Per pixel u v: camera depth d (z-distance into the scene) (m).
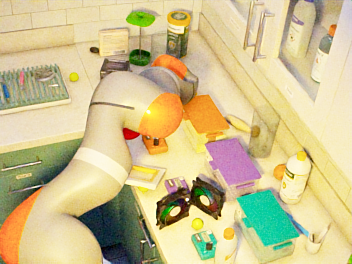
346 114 1.162
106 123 1.206
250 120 2.195
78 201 1.167
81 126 1.941
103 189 1.180
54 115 1.948
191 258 1.652
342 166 1.225
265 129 2.177
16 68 2.088
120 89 1.233
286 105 2.028
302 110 1.320
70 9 2.173
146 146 1.923
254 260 1.705
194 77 1.660
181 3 2.442
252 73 2.214
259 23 1.321
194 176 1.899
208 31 2.490
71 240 1.095
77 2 2.167
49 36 2.199
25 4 2.046
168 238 1.684
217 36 2.413
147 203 1.762
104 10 2.262
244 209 1.703
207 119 1.970
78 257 1.097
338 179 1.836
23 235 1.073
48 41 2.214
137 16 2.160
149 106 1.250
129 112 1.245
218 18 2.383
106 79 1.242
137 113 1.248
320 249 1.802
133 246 2.295
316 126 1.281
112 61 2.173
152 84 1.279
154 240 1.879
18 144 1.818
